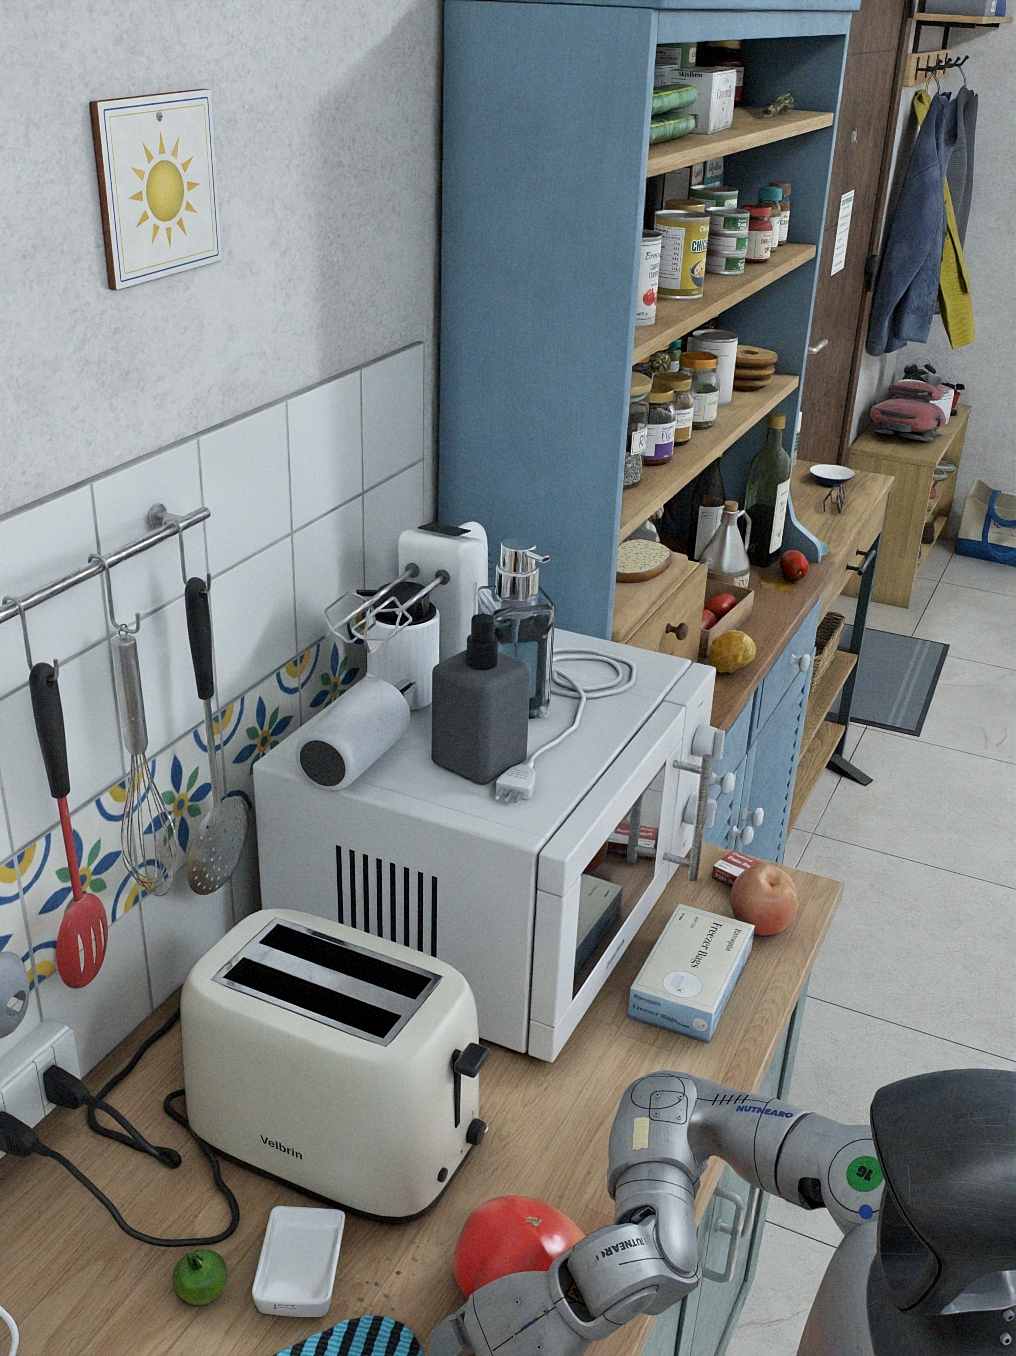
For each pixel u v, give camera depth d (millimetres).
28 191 1032
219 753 1438
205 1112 1243
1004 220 4615
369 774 1374
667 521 2653
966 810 3427
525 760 1409
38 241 1053
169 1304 1123
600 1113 1333
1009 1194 686
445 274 1629
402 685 1454
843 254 3712
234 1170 1253
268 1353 1086
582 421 1629
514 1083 1366
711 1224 1472
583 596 1730
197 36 1162
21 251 1040
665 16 1435
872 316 4260
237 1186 1236
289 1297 1129
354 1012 1198
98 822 1276
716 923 1542
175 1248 1173
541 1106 1339
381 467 1617
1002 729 3813
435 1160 1191
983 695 3995
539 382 1633
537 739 1449
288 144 1317
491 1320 936
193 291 1239
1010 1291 765
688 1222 952
